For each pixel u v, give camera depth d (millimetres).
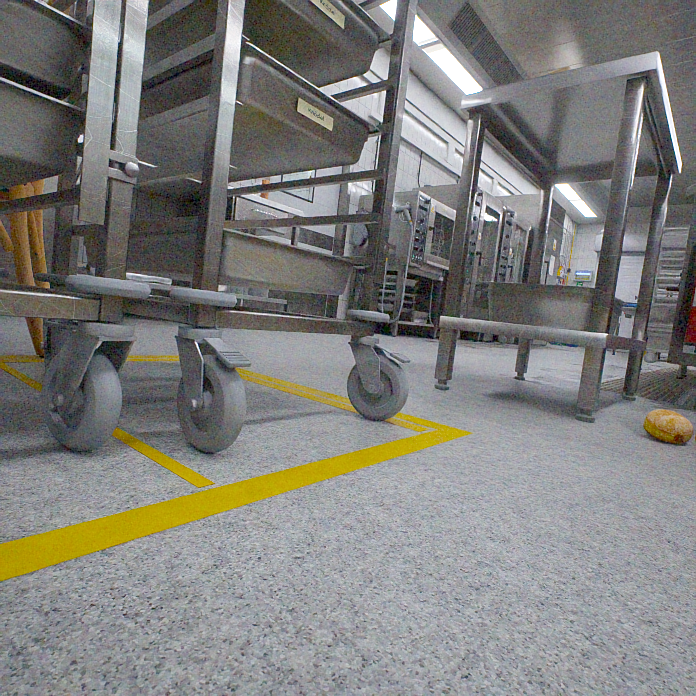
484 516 485
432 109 5674
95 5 444
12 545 334
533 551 420
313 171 4516
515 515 497
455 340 1362
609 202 1084
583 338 1109
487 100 1262
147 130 732
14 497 406
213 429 551
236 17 566
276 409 860
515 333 1214
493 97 1251
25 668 232
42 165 466
